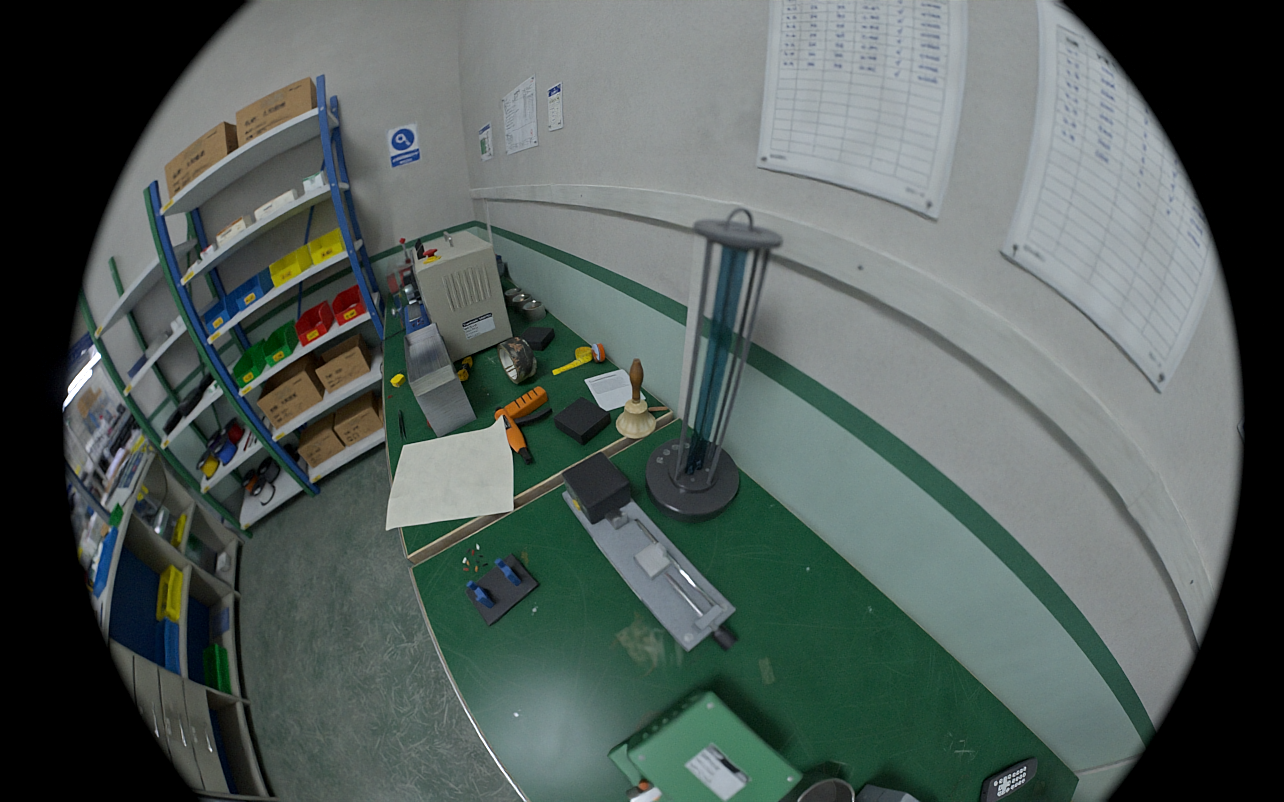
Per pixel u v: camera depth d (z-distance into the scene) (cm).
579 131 49.9
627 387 75.1
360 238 104.4
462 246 71.2
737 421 56.7
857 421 37.1
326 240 86.1
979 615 26.9
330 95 44.8
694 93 29.3
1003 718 18.0
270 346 81.4
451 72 77.8
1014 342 17.0
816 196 27.5
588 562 45.9
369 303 104.9
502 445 60.5
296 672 56.4
